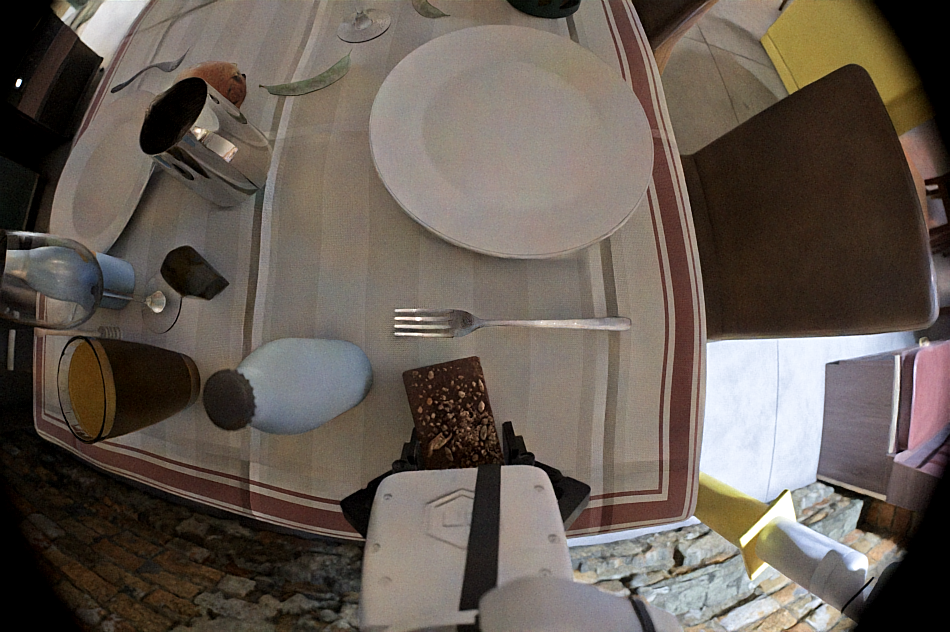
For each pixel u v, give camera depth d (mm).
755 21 1260
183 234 286
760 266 485
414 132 287
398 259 282
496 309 277
